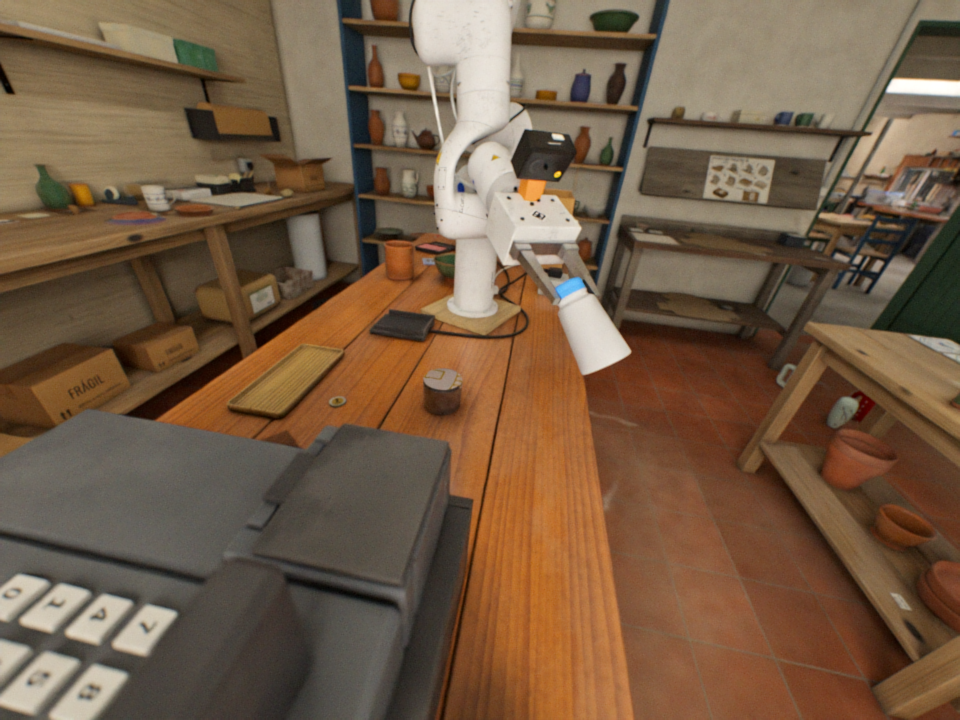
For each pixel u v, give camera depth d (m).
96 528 0.239
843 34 2.228
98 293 1.841
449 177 0.576
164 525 0.244
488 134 0.591
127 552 0.228
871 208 7.891
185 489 0.268
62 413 1.420
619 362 2.654
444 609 0.245
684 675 1.078
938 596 1.071
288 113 2.954
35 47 1.500
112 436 0.307
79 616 0.197
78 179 1.696
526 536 0.405
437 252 1.340
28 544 0.229
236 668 0.111
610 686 0.297
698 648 1.140
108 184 1.814
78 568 0.218
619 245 2.952
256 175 2.723
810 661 1.134
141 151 1.937
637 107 2.316
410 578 0.200
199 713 0.099
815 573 1.380
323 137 3.007
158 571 0.223
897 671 1.130
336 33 2.645
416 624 0.236
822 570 1.393
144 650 0.184
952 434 0.953
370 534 0.209
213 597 0.119
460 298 0.860
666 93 2.501
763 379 2.595
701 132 2.574
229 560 0.130
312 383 0.600
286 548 0.199
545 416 0.587
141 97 1.900
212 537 0.239
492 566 0.373
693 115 2.535
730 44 2.330
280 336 0.746
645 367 2.619
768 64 2.347
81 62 1.647
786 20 2.238
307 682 0.161
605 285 3.222
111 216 1.553
